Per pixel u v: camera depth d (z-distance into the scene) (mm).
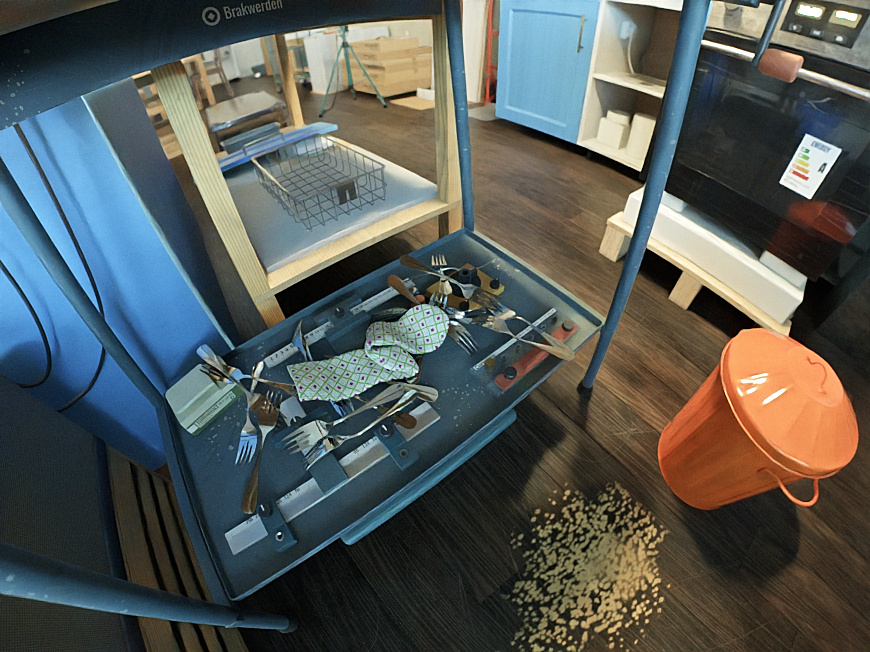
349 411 480
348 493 418
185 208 1077
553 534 589
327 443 441
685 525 566
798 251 632
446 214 876
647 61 1490
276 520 376
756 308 772
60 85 198
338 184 719
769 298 729
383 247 1166
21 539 213
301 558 350
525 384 518
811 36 398
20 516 225
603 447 697
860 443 609
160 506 508
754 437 390
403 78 2544
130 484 458
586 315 598
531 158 1663
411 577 549
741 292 796
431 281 669
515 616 496
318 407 500
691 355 842
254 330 942
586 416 748
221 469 432
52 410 356
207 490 410
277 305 701
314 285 1055
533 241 1172
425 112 2269
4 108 176
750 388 414
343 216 799
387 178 925
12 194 212
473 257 714
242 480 423
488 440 698
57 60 185
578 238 1187
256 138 1275
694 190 801
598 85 1407
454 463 662
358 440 467
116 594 160
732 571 489
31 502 247
